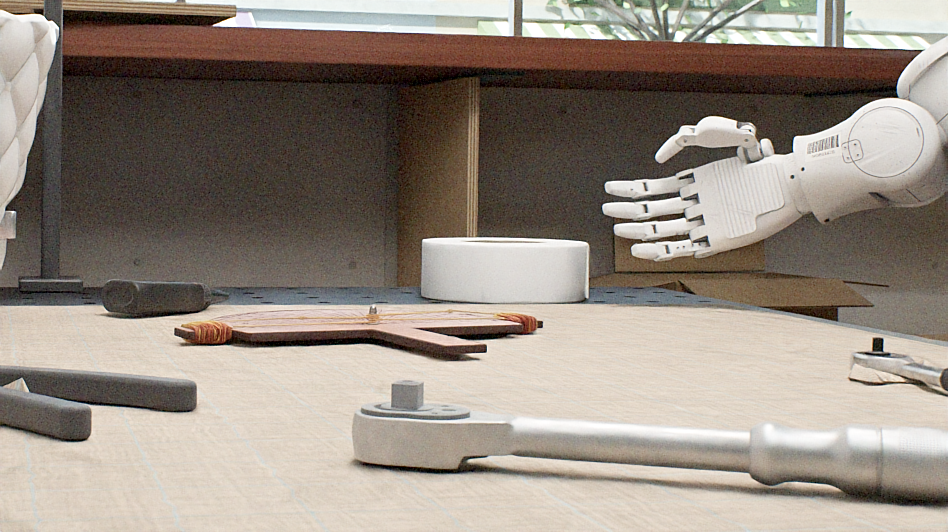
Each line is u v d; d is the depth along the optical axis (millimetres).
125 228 2806
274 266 2867
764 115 3072
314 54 2372
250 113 2851
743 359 1020
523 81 2788
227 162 2844
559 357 1017
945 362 1019
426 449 623
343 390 853
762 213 1353
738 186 1368
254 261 2858
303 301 1421
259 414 767
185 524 530
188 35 2330
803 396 855
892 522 549
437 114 2683
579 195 2992
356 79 2800
